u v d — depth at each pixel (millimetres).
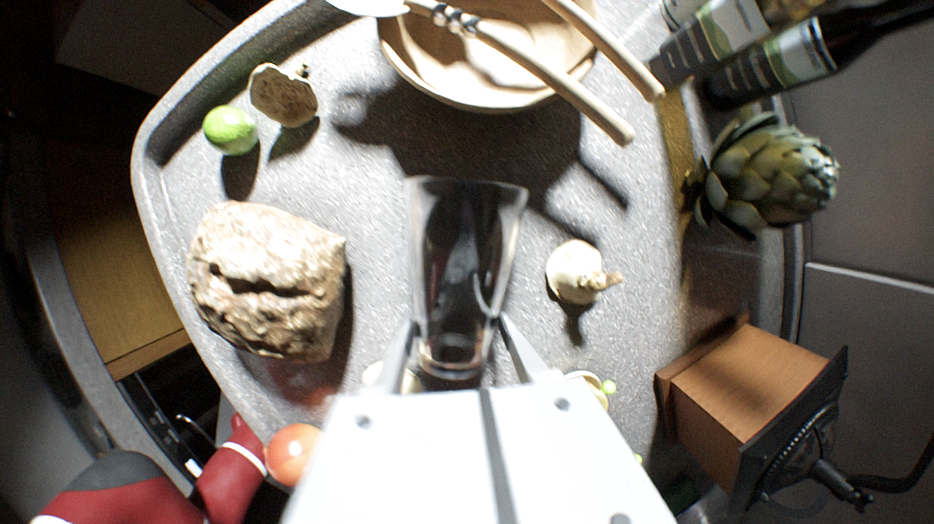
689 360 237
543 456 73
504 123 201
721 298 235
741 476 127
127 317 477
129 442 344
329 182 211
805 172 100
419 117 200
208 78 161
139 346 490
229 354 242
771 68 107
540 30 171
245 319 149
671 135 198
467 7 169
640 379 256
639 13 170
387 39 141
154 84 510
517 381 253
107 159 460
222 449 370
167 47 450
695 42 121
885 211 90
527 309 236
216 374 225
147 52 403
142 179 177
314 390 259
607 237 221
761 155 123
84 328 331
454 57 183
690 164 204
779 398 136
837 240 155
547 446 76
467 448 78
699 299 235
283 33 167
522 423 87
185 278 215
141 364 478
